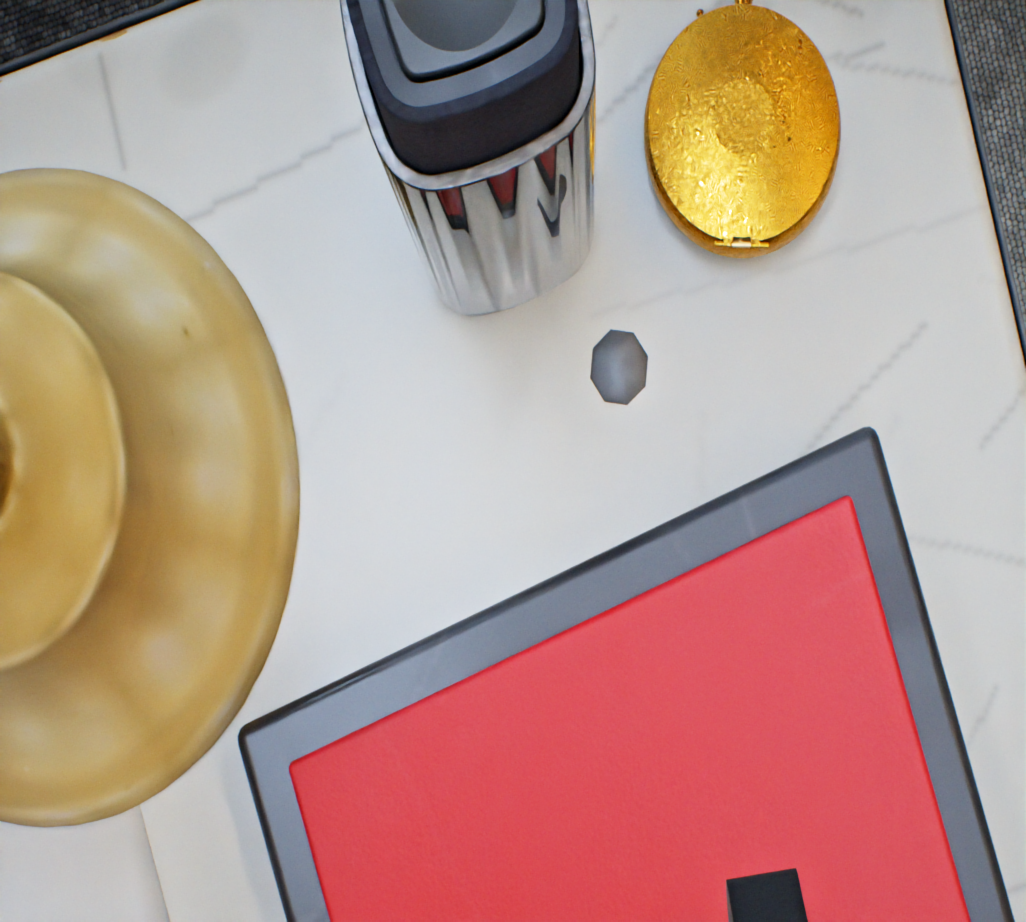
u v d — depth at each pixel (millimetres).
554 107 269
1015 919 366
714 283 368
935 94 368
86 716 350
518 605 357
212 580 354
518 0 252
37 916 369
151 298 353
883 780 354
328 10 370
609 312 369
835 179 368
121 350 333
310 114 370
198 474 348
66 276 341
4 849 369
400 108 253
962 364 367
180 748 363
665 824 355
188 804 369
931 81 368
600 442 368
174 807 369
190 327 356
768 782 354
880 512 356
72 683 339
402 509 369
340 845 356
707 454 368
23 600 314
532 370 369
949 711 356
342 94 370
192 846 369
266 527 361
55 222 357
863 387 367
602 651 355
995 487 367
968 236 367
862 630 354
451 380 369
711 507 357
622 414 368
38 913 369
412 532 369
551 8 253
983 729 366
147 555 334
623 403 368
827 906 354
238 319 363
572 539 368
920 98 368
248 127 370
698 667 355
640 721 355
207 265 364
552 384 369
